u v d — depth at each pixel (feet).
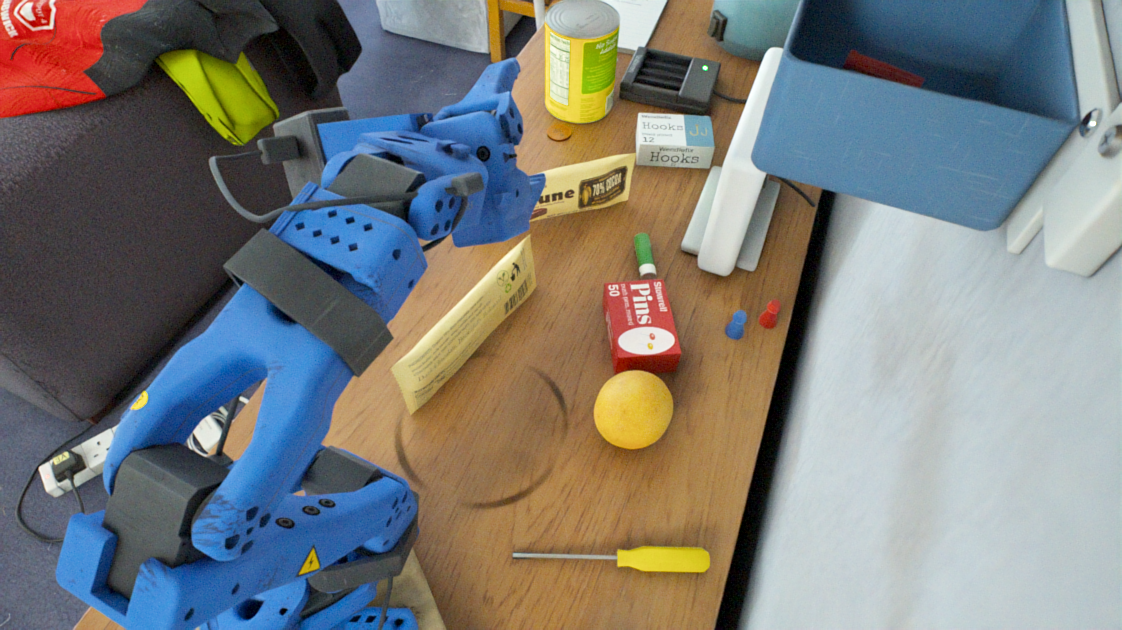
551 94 2.355
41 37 3.521
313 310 0.785
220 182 0.969
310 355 0.773
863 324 1.279
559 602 1.420
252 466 0.710
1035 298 0.618
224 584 0.737
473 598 1.422
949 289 0.861
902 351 0.975
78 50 3.503
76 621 3.488
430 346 1.579
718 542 1.500
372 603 1.359
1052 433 0.516
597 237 2.057
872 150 0.698
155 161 3.843
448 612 1.405
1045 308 0.593
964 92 0.869
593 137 2.345
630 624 1.395
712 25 2.612
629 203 2.148
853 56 0.867
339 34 4.606
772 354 1.805
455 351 1.655
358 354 0.803
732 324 1.814
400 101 6.201
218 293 4.820
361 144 0.982
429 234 0.881
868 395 1.079
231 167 4.390
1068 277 0.570
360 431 1.655
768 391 1.736
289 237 0.824
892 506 0.808
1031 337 0.601
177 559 0.697
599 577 1.451
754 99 1.762
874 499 0.882
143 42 3.416
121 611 0.695
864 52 0.922
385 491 1.041
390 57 6.630
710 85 2.417
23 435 4.127
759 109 1.732
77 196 3.481
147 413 0.747
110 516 0.716
